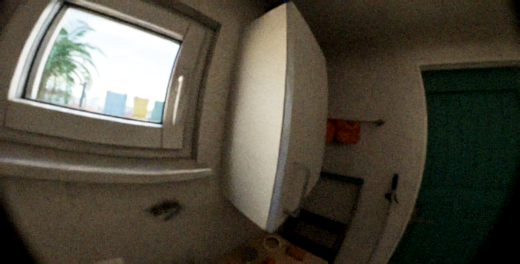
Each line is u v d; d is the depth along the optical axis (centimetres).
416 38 33.1
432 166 21.9
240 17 42.0
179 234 19.1
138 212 13.7
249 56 33.7
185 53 29.4
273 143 22.4
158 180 17.6
